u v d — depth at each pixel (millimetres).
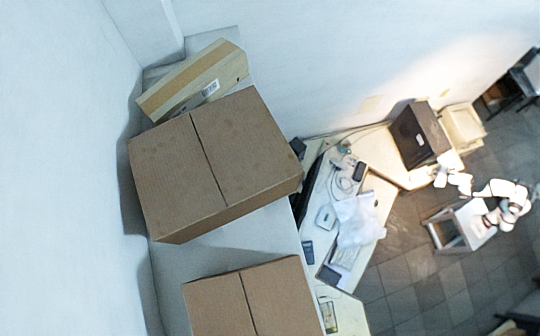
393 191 1716
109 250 353
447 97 1751
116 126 480
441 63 1258
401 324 1875
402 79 1354
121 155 481
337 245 1569
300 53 988
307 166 1702
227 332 331
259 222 523
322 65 1094
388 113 1781
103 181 390
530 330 1459
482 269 2014
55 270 223
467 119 1820
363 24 888
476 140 1823
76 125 335
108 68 472
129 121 553
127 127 536
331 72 1159
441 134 1382
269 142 443
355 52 1049
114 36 514
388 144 1765
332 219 1531
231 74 611
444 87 1569
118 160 463
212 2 666
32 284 182
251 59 956
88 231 312
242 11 728
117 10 484
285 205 536
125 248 405
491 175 2431
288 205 536
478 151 2559
